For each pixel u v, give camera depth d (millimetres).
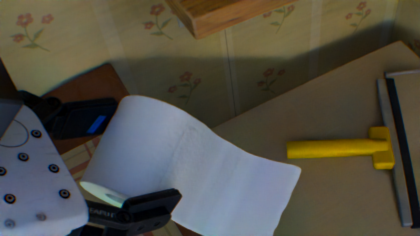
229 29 654
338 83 727
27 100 331
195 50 656
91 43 558
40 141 299
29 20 485
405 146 668
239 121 704
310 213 646
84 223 288
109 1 522
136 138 349
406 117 701
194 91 724
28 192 271
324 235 633
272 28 693
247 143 689
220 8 279
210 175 386
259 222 384
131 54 605
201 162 379
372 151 661
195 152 373
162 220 336
